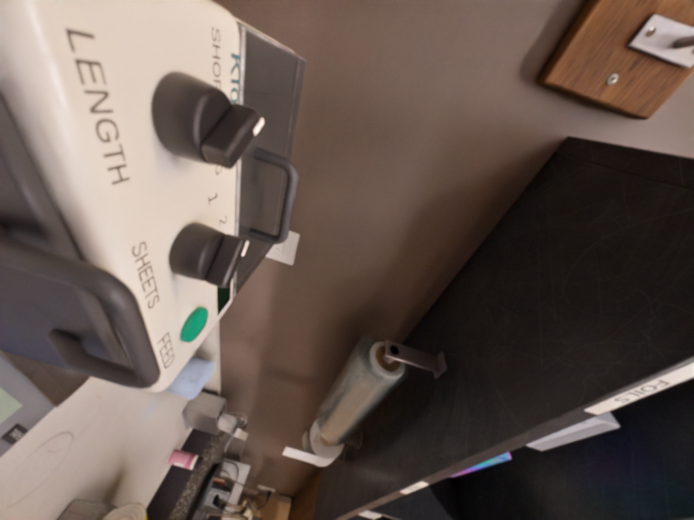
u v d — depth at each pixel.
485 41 0.237
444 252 0.375
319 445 0.560
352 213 0.362
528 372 0.220
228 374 0.726
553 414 0.189
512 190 0.309
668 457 0.282
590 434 0.256
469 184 0.313
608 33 0.208
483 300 0.310
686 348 0.136
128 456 0.493
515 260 0.279
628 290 0.169
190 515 0.746
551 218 0.251
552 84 0.233
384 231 0.371
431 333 0.409
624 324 0.165
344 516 0.523
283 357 0.623
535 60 0.239
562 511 0.359
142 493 0.615
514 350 0.241
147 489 0.637
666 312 0.148
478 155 0.293
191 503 0.752
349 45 0.254
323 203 0.361
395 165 0.314
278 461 1.156
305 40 0.258
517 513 0.416
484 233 0.347
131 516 0.410
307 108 0.293
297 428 0.883
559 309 0.211
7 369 0.219
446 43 0.242
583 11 0.212
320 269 0.435
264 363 0.656
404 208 0.345
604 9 0.201
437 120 0.279
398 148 0.302
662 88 0.222
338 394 0.688
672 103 0.241
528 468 0.422
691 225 0.150
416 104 0.274
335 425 0.477
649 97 0.227
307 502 1.161
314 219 0.379
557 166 0.266
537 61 0.239
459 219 0.341
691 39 0.193
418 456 0.335
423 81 0.261
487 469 0.496
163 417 0.587
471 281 0.348
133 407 0.453
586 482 0.343
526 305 0.245
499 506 0.449
